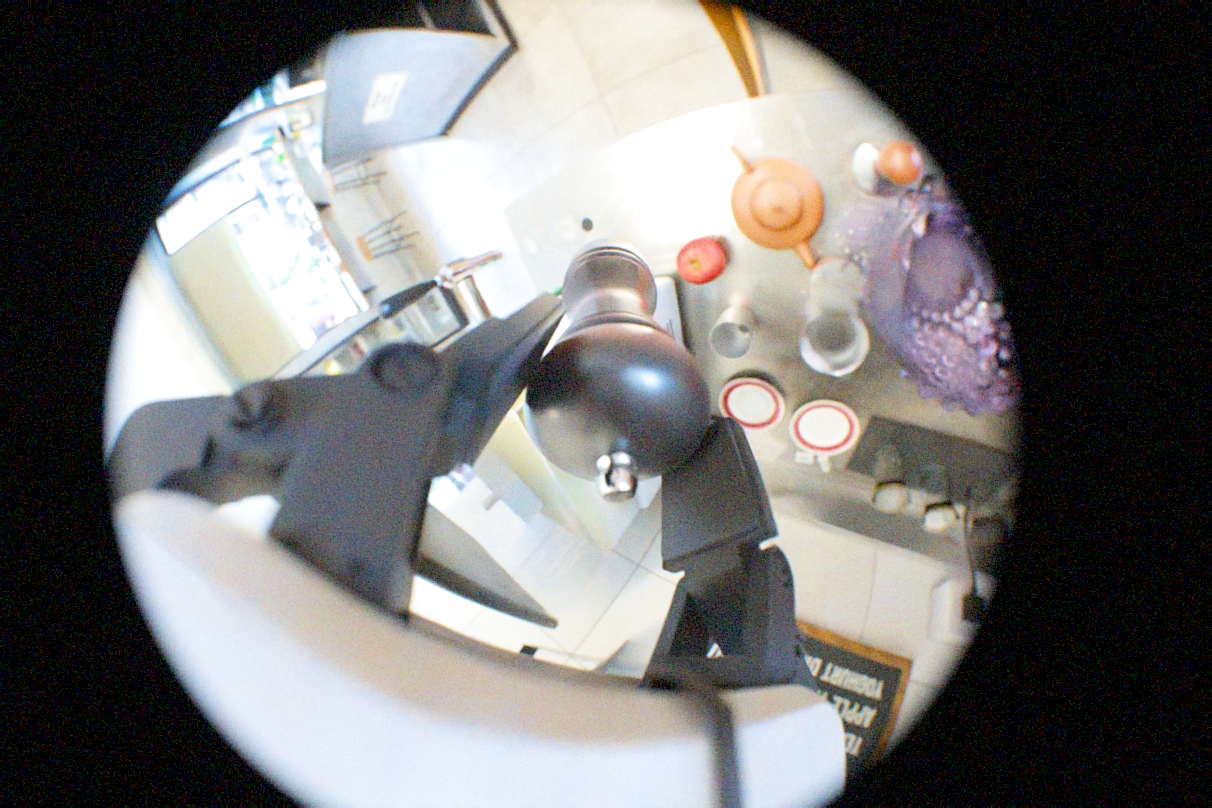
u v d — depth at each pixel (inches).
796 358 11.03
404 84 16.86
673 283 12.43
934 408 5.71
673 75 15.03
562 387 2.18
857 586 8.51
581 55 16.66
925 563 6.23
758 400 14.36
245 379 60.33
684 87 15.96
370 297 87.74
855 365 7.97
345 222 68.20
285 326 68.40
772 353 11.94
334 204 61.53
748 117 4.67
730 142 5.99
